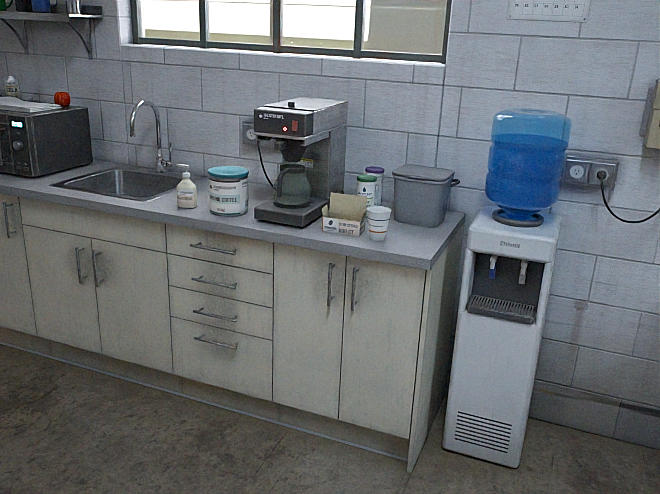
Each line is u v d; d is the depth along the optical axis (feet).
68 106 10.132
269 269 7.902
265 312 8.129
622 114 7.587
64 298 9.469
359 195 8.019
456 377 8.024
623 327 8.351
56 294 9.509
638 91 7.449
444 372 9.311
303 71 8.960
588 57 7.539
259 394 8.589
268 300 8.053
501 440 8.054
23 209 9.226
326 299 7.718
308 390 8.250
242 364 8.542
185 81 9.741
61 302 9.521
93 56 10.250
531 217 7.794
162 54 9.749
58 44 10.443
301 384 8.264
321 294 7.724
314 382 8.173
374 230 7.367
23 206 9.207
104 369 9.925
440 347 8.564
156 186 10.048
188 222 7.995
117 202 8.472
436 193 7.792
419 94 8.436
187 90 9.776
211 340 8.621
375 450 8.391
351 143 9.016
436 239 7.557
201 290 8.420
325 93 8.935
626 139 7.653
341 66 8.727
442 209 8.052
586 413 8.911
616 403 8.702
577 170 7.787
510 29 7.770
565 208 8.170
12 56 10.892
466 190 8.591
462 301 7.691
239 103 9.502
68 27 10.263
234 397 9.065
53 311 9.649
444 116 8.399
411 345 7.464
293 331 8.053
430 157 8.641
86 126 10.200
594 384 8.739
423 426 8.325
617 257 8.110
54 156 9.682
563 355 8.781
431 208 7.877
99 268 9.007
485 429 8.094
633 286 8.144
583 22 7.447
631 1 7.200
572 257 8.326
